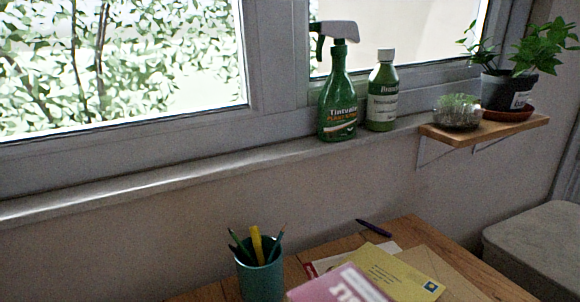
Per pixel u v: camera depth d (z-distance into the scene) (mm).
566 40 811
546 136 948
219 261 626
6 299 487
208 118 562
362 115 691
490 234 925
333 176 663
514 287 542
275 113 605
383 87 613
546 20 756
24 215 435
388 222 725
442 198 852
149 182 503
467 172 853
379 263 597
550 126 936
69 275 513
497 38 787
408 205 803
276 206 632
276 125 614
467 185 877
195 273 613
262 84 571
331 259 625
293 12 556
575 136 992
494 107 684
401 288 541
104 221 503
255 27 529
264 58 554
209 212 575
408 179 765
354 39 559
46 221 468
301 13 563
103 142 501
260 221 630
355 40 561
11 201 470
